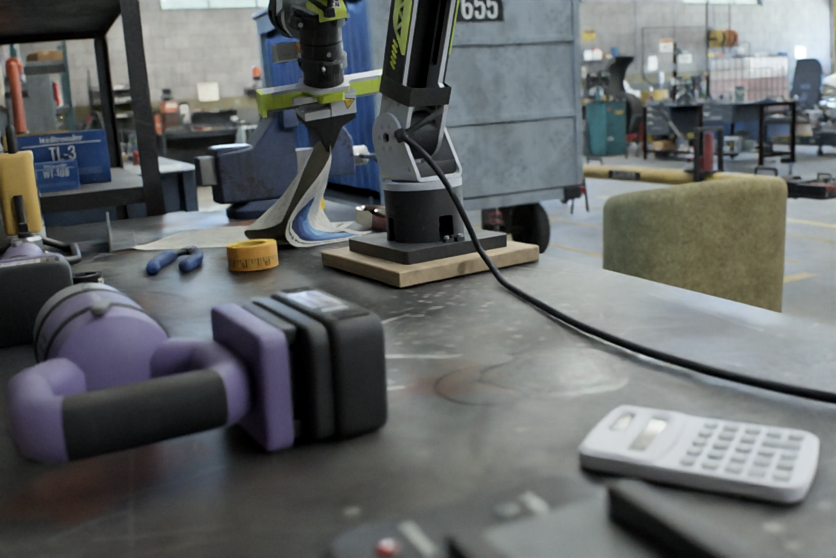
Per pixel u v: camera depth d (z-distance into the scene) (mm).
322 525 381
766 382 501
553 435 463
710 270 3165
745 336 620
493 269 848
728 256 3158
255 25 13570
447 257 912
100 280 874
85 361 481
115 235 1385
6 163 1089
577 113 5140
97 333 483
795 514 360
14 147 1108
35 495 429
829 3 19154
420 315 744
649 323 671
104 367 487
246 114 13752
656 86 17300
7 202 1098
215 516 396
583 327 650
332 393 461
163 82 13105
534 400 518
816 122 9313
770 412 475
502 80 4895
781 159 10942
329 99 1097
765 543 339
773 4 18357
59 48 7927
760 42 18360
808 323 642
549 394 527
